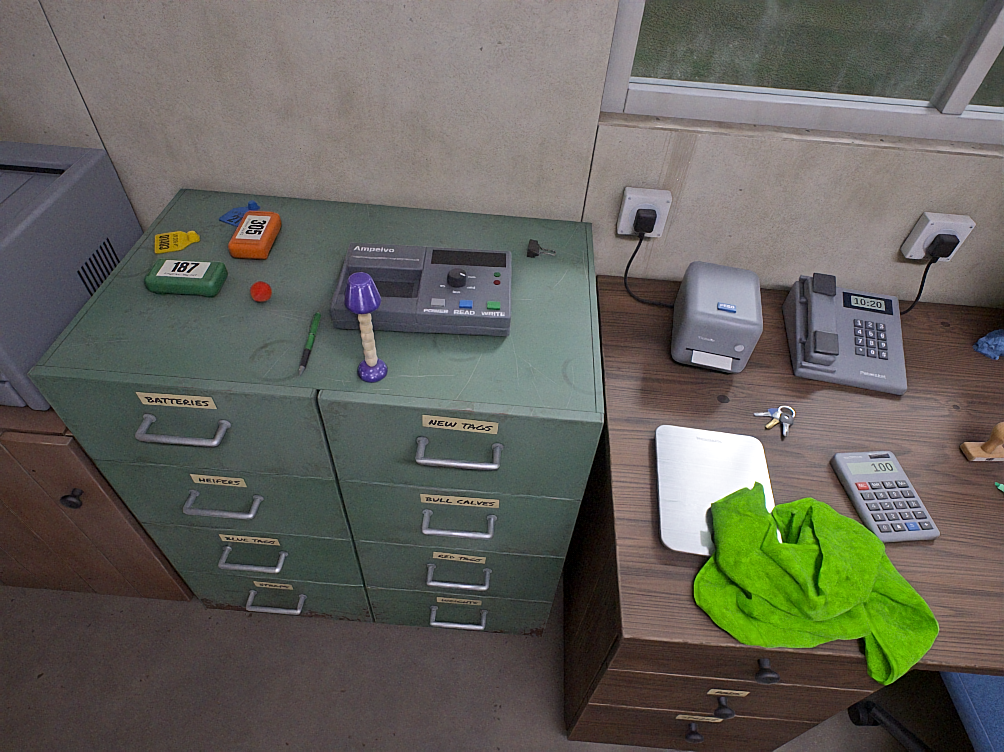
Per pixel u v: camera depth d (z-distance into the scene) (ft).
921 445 3.248
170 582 4.329
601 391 2.852
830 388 3.501
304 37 3.146
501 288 3.094
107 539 3.885
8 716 4.249
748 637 2.433
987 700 3.250
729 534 2.630
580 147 3.486
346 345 2.965
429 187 3.733
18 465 3.290
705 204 3.700
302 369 2.808
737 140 3.399
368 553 3.801
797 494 2.989
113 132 3.598
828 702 3.220
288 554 3.886
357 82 3.297
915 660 2.379
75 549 4.024
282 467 3.143
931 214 3.611
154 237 3.471
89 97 3.452
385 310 2.932
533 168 3.598
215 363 2.835
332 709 4.393
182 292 3.108
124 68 3.320
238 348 2.910
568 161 3.553
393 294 3.123
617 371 3.498
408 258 3.223
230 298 3.151
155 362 2.818
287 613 4.262
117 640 4.631
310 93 3.356
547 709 4.472
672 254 3.979
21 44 3.261
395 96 3.339
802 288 3.762
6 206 3.204
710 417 3.299
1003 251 3.809
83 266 3.375
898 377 3.479
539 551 3.641
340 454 3.023
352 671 4.575
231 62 3.261
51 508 3.625
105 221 3.524
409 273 3.186
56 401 2.850
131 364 2.802
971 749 4.450
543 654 4.737
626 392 3.390
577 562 4.351
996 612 2.630
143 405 2.833
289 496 3.357
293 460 3.090
